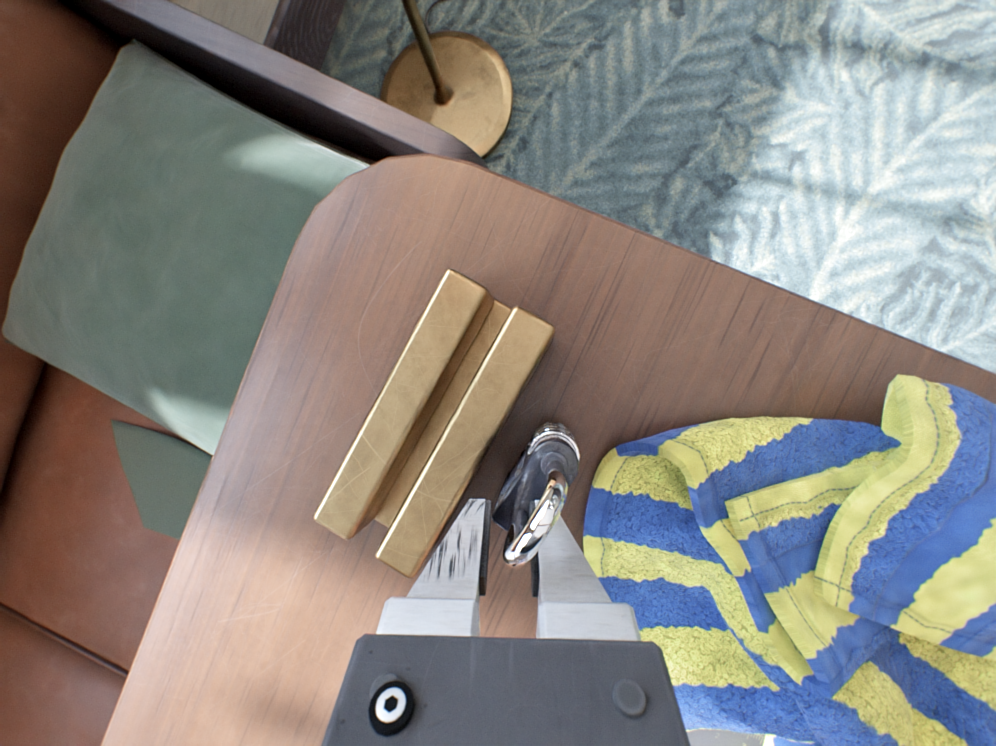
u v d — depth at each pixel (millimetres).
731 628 176
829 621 163
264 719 223
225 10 734
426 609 109
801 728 170
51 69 431
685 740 75
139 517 554
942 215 848
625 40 895
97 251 402
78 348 426
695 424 196
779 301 190
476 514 143
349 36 952
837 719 155
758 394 193
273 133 417
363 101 429
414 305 207
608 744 74
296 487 216
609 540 192
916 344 186
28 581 573
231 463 219
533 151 922
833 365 189
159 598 226
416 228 205
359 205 207
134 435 548
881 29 846
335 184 411
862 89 854
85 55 451
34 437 563
